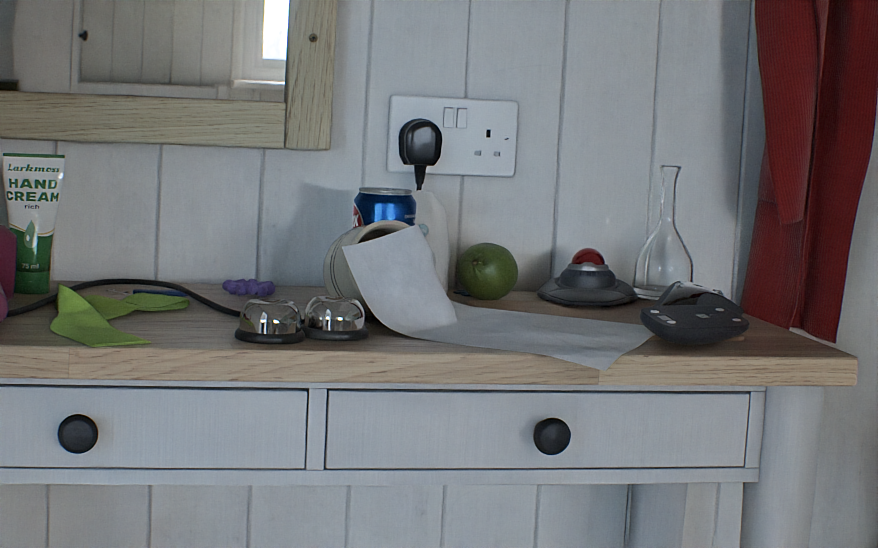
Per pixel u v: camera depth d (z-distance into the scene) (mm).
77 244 1803
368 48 1850
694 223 1959
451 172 1876
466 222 1897
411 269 1594
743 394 1572
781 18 1835
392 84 1858
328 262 1627
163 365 1408
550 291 1810
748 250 1978
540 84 1897
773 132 1840
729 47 1942
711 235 1966
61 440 1406
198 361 1414
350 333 1492
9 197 1673
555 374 1487
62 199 1793
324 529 1905
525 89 1893
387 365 1452
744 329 1590
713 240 1967
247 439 1471
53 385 1436
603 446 1546
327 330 1489
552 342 1542
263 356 1426
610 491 1976
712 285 1974
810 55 1831
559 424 1502
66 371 1390
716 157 1955
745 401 1573
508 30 1881
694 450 1568
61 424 1406
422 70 1864
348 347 1463
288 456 1481
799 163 1839
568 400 1533
